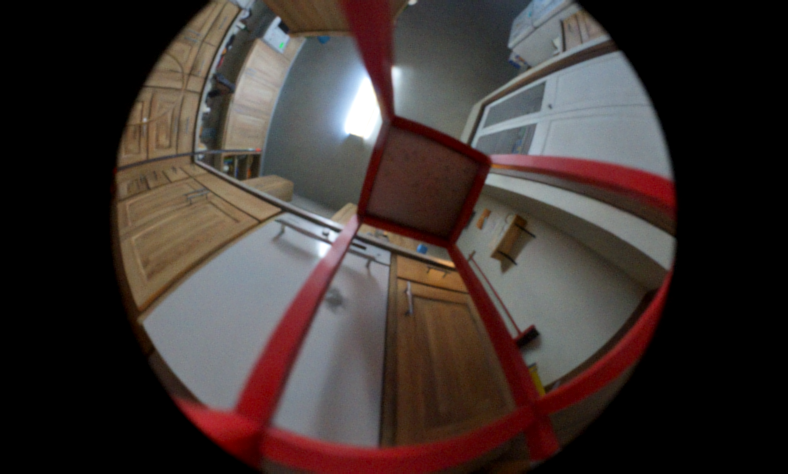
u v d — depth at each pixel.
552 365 0.298
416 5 0.785
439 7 0.766
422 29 1.070
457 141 0.410
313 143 1.871
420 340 0.330
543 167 0.197
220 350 0.088
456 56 1.267
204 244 0.223
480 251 1.621
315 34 0.299
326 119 1.735
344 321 0.316
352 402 0.141
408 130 0.424
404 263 0.652
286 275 0.353
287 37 0.623
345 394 0.153
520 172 0.663
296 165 1.994
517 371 0.111
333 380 0.172
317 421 0.082
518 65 0.841
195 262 0.169
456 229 0.531
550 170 0.180
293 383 0.130
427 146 0.451
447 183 0.498
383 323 0.354
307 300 0.169
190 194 0.289
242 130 1.041
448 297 0.533
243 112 0.912
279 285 0.312
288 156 1.929
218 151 0.475
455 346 0.324
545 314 0.573
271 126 1.696
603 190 0.175
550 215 0.588
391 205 0.534
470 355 0.297
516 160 0.282
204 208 0.311
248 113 0.992
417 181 0.498
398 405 0.150
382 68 0.128
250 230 0.419
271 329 0.203
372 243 0.705
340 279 0.442
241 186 0.587
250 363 0.113
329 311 0.324
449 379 0.222
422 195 0.517
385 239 1.057
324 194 2.187
